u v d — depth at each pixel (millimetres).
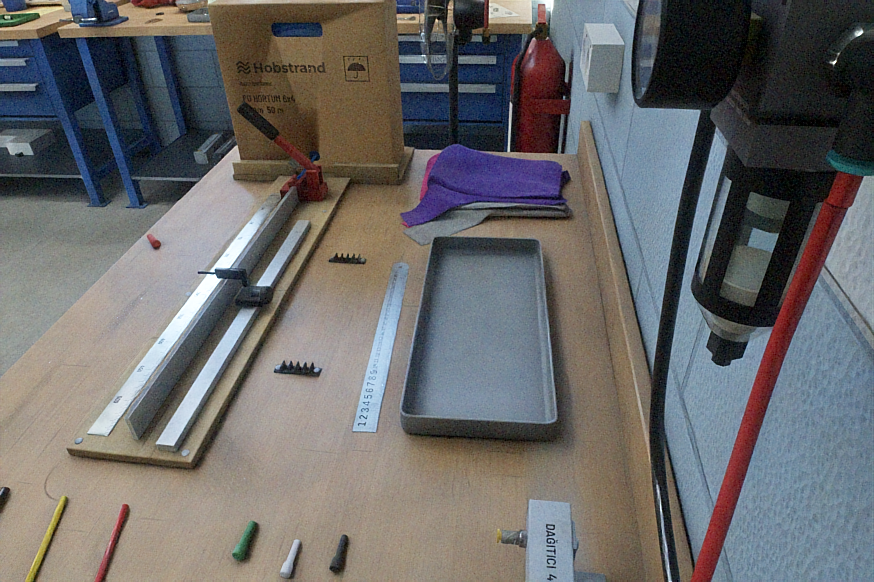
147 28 2417
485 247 889
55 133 3457
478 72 2400
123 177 2908
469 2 1808
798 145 157
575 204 1021
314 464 588
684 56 149
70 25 2502
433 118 2537
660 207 586
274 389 675
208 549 515
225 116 3407
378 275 858
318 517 539
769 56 150
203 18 2416
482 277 840
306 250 897
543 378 672
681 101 161
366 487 564
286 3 954
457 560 502
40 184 3277
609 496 548
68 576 495
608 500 545
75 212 2980
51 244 2722
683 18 145
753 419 185
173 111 3430
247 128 1091
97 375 700
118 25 2450
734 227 183
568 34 1779
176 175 2897
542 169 1085
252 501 554
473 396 653
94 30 2449
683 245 281
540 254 838
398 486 564
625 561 496
